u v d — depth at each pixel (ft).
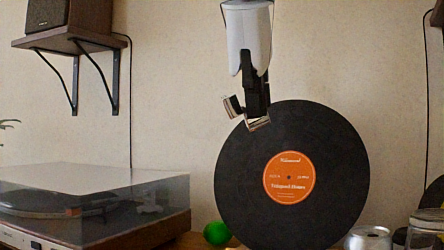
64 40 2.878
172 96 3.088
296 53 2.642
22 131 3.985
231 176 2.389
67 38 2.815
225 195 2.370
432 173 2.209
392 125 2.343
